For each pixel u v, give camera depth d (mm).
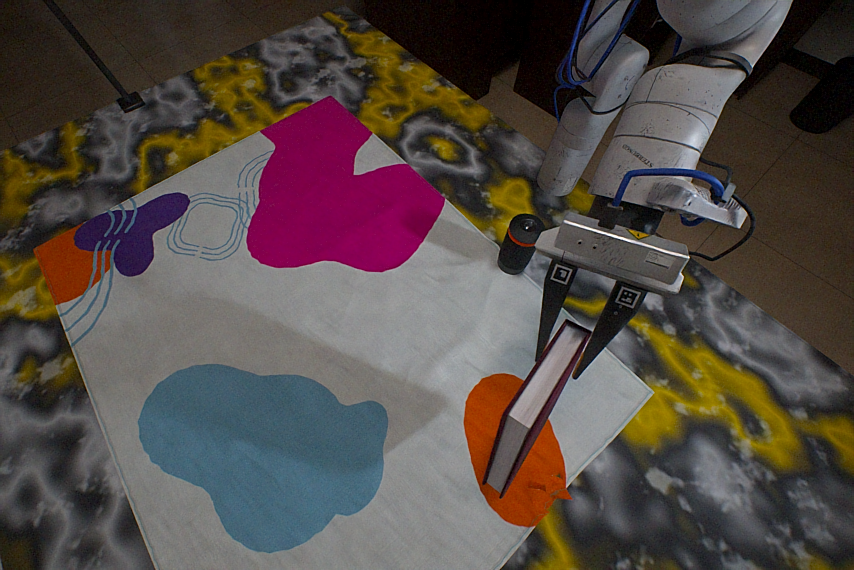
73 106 2144
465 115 987
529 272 762
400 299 736
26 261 792
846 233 1661
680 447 606
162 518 569
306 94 1037
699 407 634
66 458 611
